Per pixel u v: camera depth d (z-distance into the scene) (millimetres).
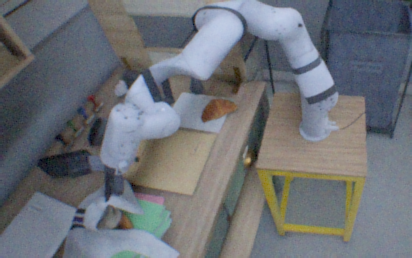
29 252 697
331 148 1094
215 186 877
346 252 1533
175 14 1010
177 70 639
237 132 1023
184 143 969
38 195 826
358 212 1694
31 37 889
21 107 878
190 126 1045
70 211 792
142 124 563
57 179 887
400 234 1589
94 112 1105
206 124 1051
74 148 979
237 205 1459
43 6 917
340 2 1809
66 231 750
